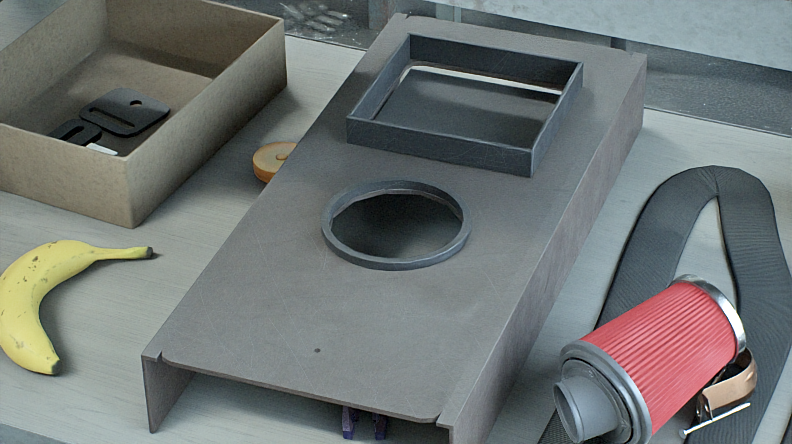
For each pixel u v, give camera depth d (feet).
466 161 5.233
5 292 5.045
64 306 5.177
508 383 4.823
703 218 5.454
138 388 4.901
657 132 5.812
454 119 5.489
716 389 4.699
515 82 6.054
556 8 3.534
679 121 5.859
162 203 5.555
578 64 5.495
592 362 4.537
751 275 5.222
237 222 5.474
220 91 5.689
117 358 4.998
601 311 5.110
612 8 3.488
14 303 5.010
